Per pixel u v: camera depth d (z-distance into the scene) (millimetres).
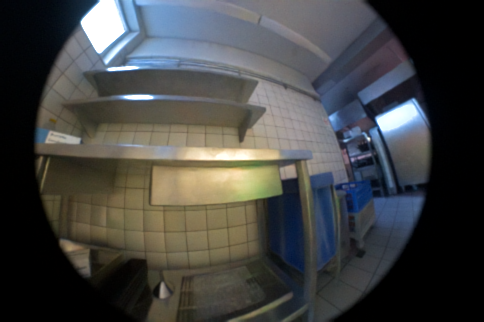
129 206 554
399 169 1031
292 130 1227
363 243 491
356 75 1830
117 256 303
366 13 631
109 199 515
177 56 1090
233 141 947
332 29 1072
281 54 1709
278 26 1007
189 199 321
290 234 520
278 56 1756
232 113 786
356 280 277
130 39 869
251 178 404
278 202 693
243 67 1350
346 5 664
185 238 597
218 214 718
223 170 385
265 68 1593
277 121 1197
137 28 913
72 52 304
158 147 257
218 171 379
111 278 198
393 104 1110
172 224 607
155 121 769
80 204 414
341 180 1261
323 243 424
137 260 364
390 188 1127
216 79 821
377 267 270
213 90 935
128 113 616
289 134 1186
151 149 249
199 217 675
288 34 1093
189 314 204
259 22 997
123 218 512
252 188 392
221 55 1389
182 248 566
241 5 958
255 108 743
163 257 506
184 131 851
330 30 1098
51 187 145
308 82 2006
